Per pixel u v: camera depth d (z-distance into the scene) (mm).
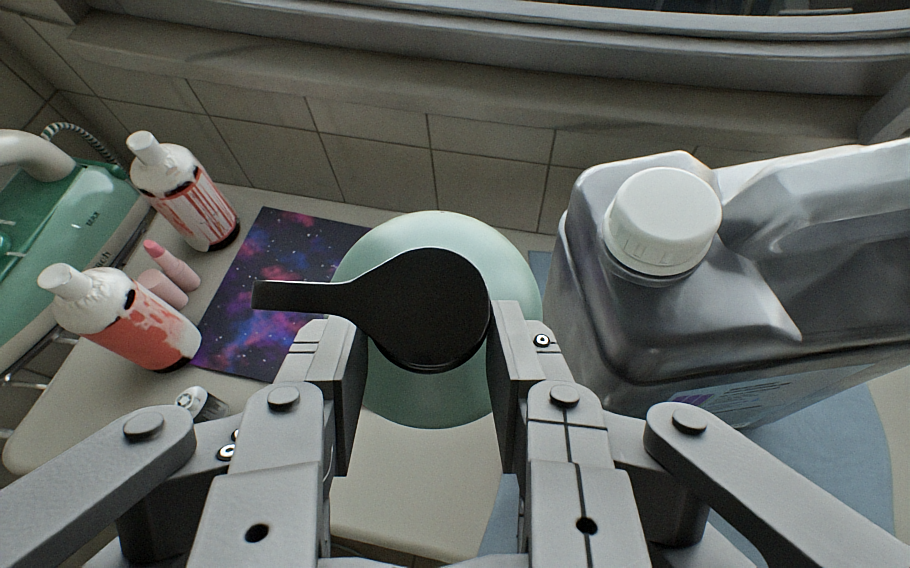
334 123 662
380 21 564
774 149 533
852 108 527
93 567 82
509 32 547
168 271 535
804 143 520
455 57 581
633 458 84
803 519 69
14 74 684
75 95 732
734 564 85
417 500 462
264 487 63
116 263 601
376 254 151
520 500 94
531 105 552
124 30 627
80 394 521
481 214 764
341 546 1221
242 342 536
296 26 593
